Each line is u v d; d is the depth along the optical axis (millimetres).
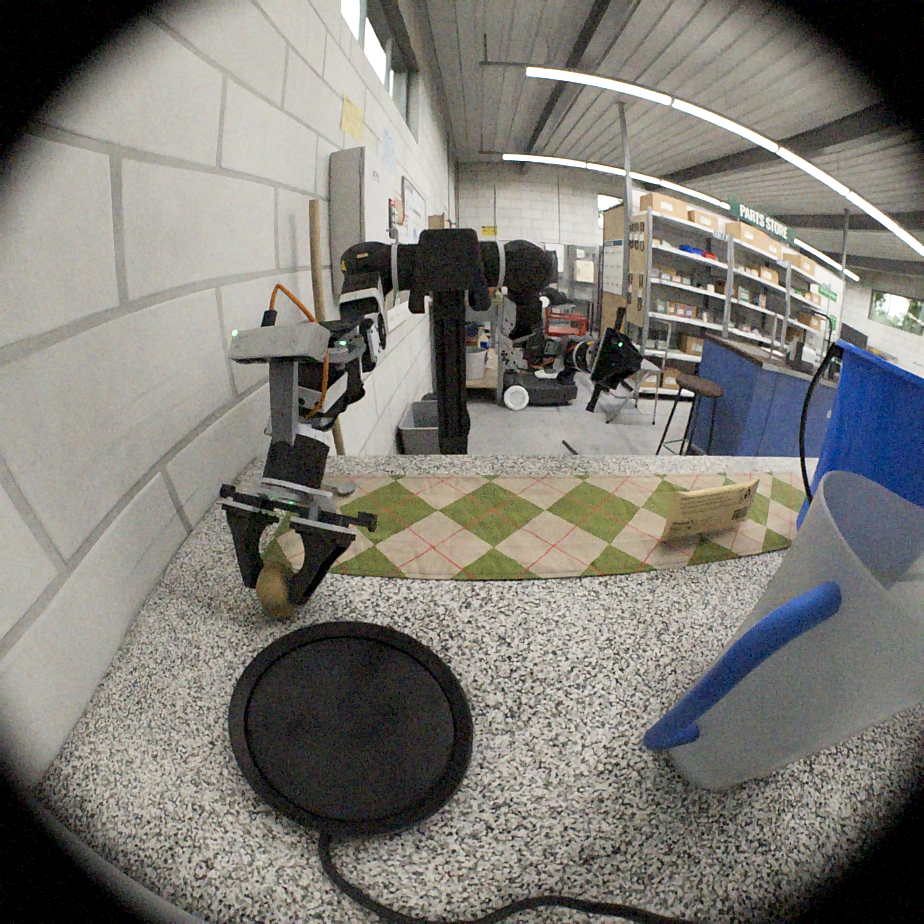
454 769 162
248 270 466
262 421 579
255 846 94
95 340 189
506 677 242
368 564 346
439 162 2850
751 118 1322
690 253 2528
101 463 218
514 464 510
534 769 173
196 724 164
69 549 163
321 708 197
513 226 5609
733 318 3000
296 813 117
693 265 2885
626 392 2764
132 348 251
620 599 300
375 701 207
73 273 135
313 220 576
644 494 439
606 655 251
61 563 150
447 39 1191
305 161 531
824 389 1420
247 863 81
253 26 174
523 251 583
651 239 2465
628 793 142
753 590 279
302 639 246
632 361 436
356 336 370
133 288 227
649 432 2659
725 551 334
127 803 80
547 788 158
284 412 272
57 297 126
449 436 791
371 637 256
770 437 1630
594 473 487
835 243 3137
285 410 271
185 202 258
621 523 392
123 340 233
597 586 317
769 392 1488
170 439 341
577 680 234
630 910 51
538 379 3200
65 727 98
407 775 159
